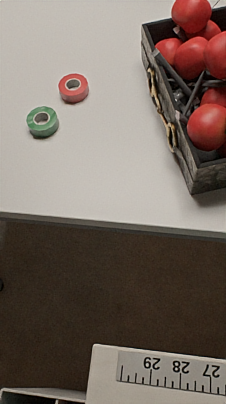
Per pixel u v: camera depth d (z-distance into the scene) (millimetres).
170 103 549
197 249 1279
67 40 731
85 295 1241
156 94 599
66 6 778
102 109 645
